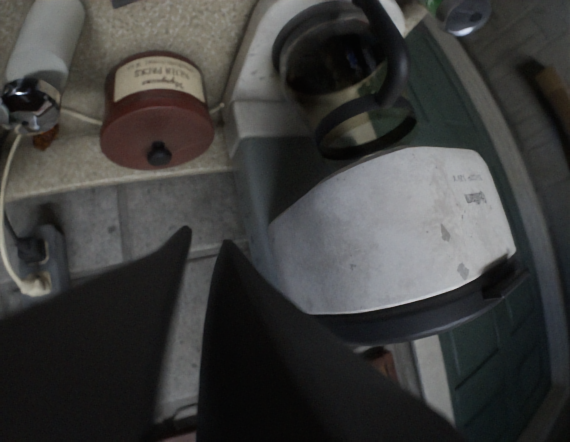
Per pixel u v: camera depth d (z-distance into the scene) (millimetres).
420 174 161
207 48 287
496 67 1135
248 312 52
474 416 614
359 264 173
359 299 174
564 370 806
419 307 157
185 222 402
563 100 783
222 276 73
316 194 199
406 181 162
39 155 311
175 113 260
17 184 288
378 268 166
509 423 662
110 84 255
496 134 1038
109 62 252
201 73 314
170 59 267
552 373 847
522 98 1059
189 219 406
